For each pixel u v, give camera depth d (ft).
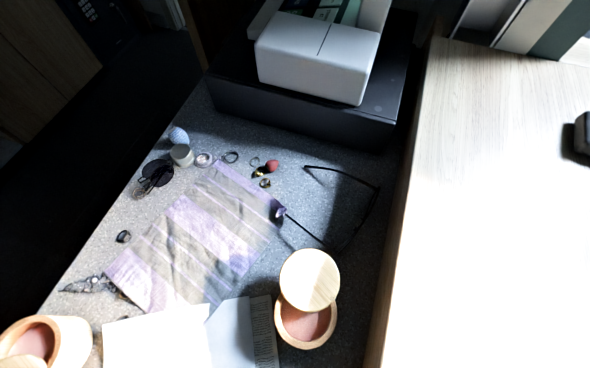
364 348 1.348
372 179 1.791
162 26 7.118
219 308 1.411
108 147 5.374
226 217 1.641
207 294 1.440
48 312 1.387
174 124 1.961
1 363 1.091
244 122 1.985
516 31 1.669
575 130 1.427
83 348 1.269
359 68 1.396
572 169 1.355
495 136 1.440
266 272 1.503
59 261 4.352
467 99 1.559
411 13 2.077
